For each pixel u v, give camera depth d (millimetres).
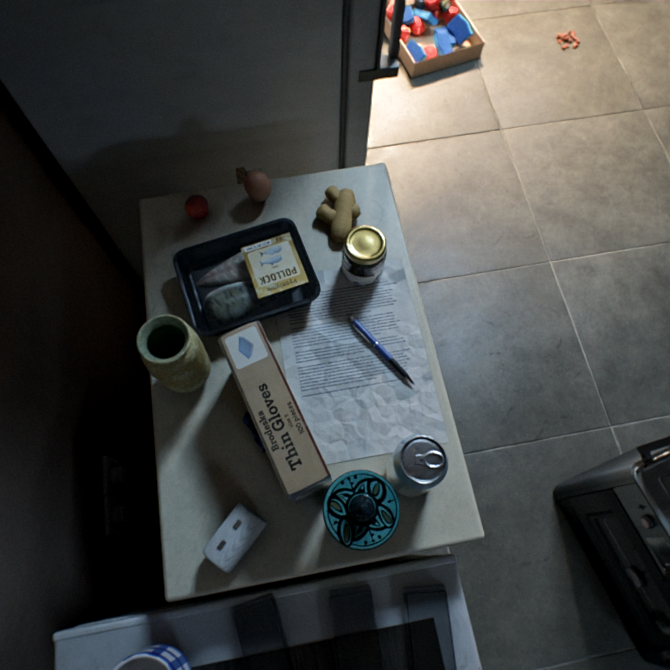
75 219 1280
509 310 1866
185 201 907
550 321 1852
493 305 1873
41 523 894
